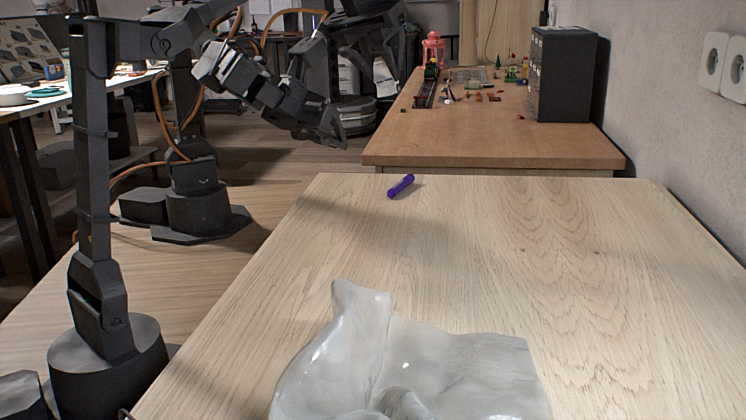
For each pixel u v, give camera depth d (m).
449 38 5.475
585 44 1.501
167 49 0.595
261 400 0.513
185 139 1.120
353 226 0.883
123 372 0.626
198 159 1.172
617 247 0.786
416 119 1.678
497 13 2.688
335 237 0.846
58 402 0.629
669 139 1.049
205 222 1.150
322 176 1.126
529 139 1.423
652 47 1.158
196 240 1.113
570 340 0.585
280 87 0.813
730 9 0.820
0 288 2.322
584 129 1.502
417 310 0.648
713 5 0.877
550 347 0.575
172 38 0.593
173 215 1.147
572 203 0.947
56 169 2.752
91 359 0.632
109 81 2.633
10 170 2.019
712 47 0.842
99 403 0.620
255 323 0.633
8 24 2.708
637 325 0.607
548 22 2.529
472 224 0.877
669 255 0.758
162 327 0.838
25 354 0.785
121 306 0.619
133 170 1.119
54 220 3.017
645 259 0.749
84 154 0.595
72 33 0.585
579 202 0.951
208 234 1.135
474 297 0.671
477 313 0.638
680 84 1.003
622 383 0.520
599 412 0.486
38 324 0.856
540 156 1.280
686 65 0.978
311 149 4.210
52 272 1.017
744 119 0.771
